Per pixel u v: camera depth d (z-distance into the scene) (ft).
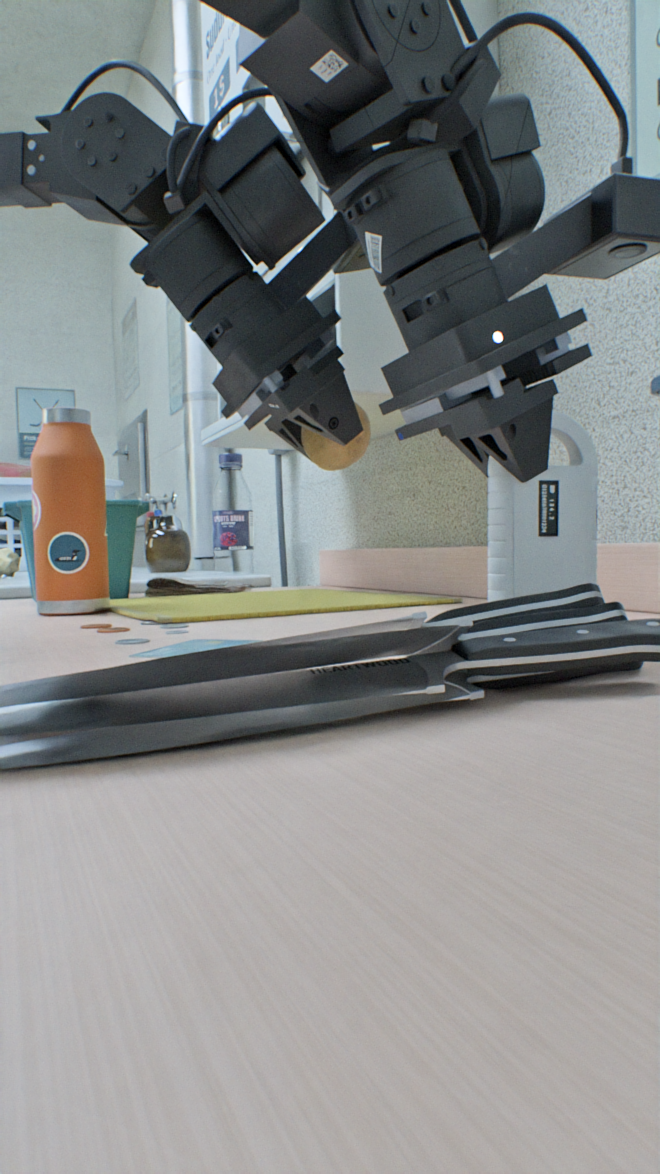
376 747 0.806
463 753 0.774
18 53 8.367
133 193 1.589
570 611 1.199
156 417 8.447
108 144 1.601
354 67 1.180
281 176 1.527
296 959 0.395
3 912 0.455
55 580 2.623
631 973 0.374
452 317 1.273
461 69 1.229
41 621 2.450
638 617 2.074
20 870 0.515
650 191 1.346
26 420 10.445
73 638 1.929
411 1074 0.306
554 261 1.370
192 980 0.378
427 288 1.269
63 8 7.696
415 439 3.439
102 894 0.476
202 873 0.503
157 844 0.555
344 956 0.396
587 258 1.442
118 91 9.104
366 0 1.111
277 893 0.471
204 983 0.375
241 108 3.333
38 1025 0.345
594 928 0.418
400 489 3.584
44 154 1.697
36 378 10.488
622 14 2.265
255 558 5.547
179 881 0.492
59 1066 0.317
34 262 10.439
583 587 1.253
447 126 1.271
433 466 3.314
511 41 2.726
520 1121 0.280
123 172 1.596
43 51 8.345
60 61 8.522
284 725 0.866
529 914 0.436
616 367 2.341
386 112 1.240
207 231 1.590
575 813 0.595
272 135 1.527
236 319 1.610
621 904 0.445
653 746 0.781
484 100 1.277
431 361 1.300
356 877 0.490
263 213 1.550
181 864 0.518
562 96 2.506
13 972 0.389
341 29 1.151
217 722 0.892
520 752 0.772
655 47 2.150
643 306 2.237
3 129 9.849
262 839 0.559
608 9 2.313
